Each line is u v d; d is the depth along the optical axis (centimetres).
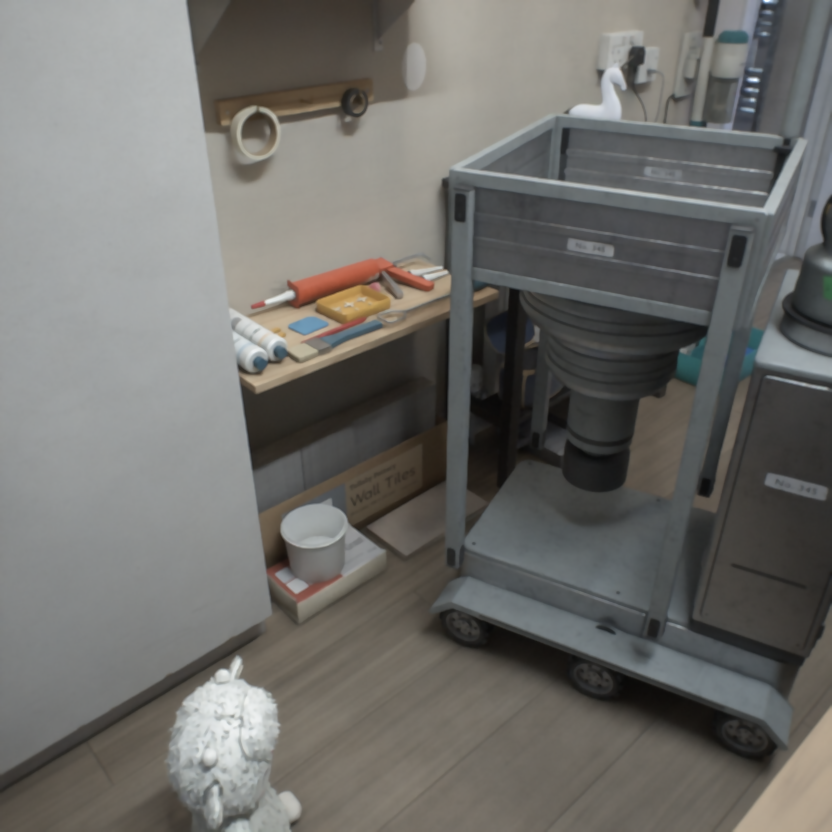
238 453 141.8
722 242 105.5
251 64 146.1
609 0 205.2
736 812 137.3
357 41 159.4
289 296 167.9
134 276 115.2
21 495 116.8
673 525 128.0
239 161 152.2
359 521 199.8
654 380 137.6
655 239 109.5
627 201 108.5
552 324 131.1
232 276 161.3
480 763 145.4
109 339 116.5
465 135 189.6
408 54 169.0
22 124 97.5
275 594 177.5
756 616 134.9
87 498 124.5
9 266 103.0
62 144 101.5
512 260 121.3
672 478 219.8
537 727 151.8
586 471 153.7
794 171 118.5
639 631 151.0
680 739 149.6
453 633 167.9
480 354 227.6
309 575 174.5
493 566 161.2
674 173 147.2
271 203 160.7
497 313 214.4
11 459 113.6
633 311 115.7
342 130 165.4
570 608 156.6
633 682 160.8
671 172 147.4
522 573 158.3
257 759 110.4
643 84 229.2
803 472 118.7
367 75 164.2
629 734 150.5
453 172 118.7
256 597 160.0
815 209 346.6
